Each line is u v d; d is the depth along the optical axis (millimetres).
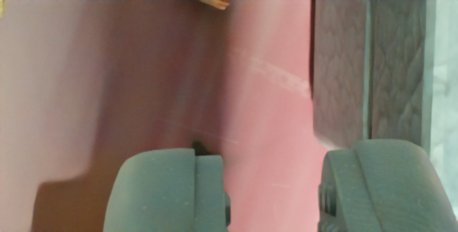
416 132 178
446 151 174
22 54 225
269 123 244
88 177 233
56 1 225
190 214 95
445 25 171
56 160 231
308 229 251
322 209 111
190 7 234
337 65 220
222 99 239
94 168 233
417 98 177
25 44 225
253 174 245
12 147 227
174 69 235
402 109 184
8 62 224
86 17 228
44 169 230
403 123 184
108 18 229
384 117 193
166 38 233
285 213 248
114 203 102
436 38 171
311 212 250
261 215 247
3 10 208
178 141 238
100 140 233
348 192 98
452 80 172
